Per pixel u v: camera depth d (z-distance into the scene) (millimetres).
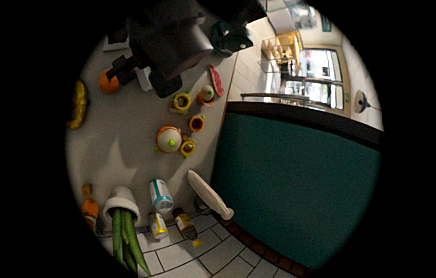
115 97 139
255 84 2034
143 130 225
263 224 312
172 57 55
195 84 297
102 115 123
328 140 186
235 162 445
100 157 133
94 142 115
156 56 52
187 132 333
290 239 212
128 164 206
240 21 222
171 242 245
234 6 145
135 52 65
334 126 170
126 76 90
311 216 187
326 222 139
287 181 276
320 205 175
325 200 167
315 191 200
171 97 247
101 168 136
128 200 160
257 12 154
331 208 143
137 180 233
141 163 238
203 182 331
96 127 115
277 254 229
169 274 102
